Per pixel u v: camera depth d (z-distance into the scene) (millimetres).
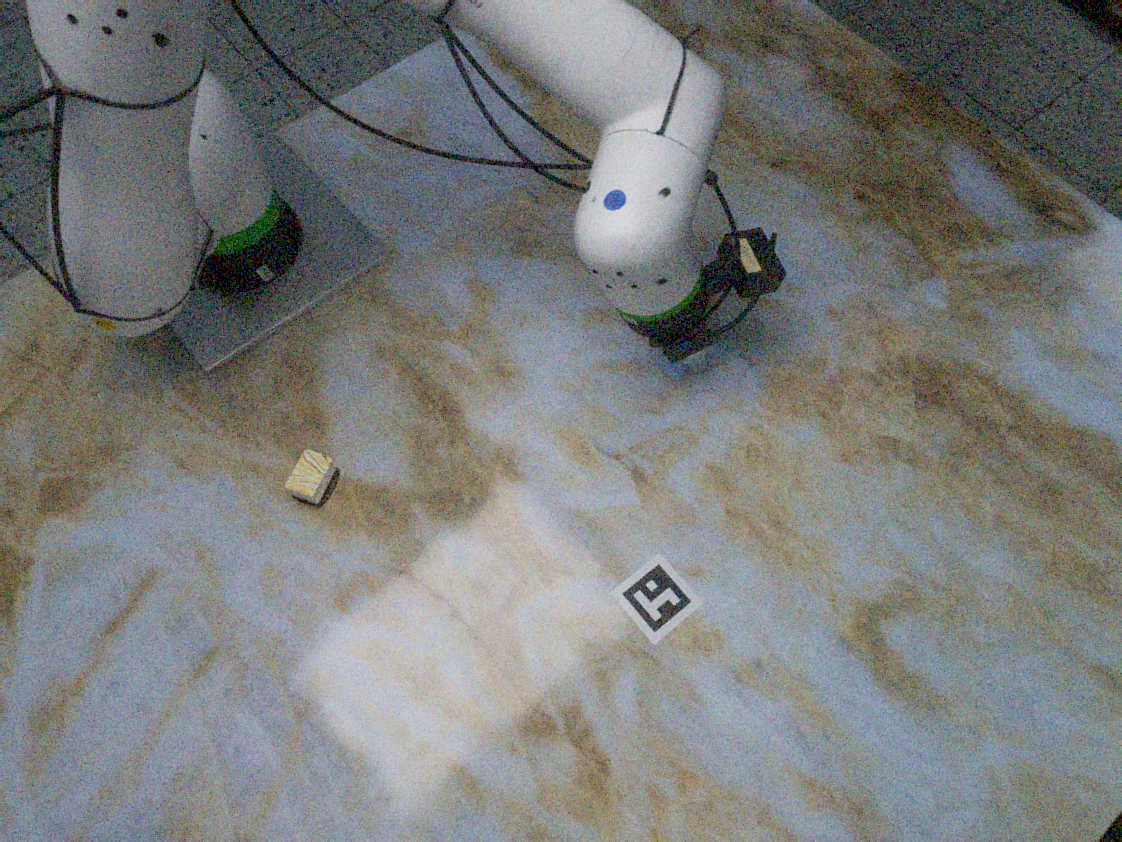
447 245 1115
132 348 1038
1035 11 2507
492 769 838
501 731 854
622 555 936
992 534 955
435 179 1164
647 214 716
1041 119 2320
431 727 854
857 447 999
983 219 1151
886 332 1069
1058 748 857
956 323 1077
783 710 868
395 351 1044
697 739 854
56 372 1022
